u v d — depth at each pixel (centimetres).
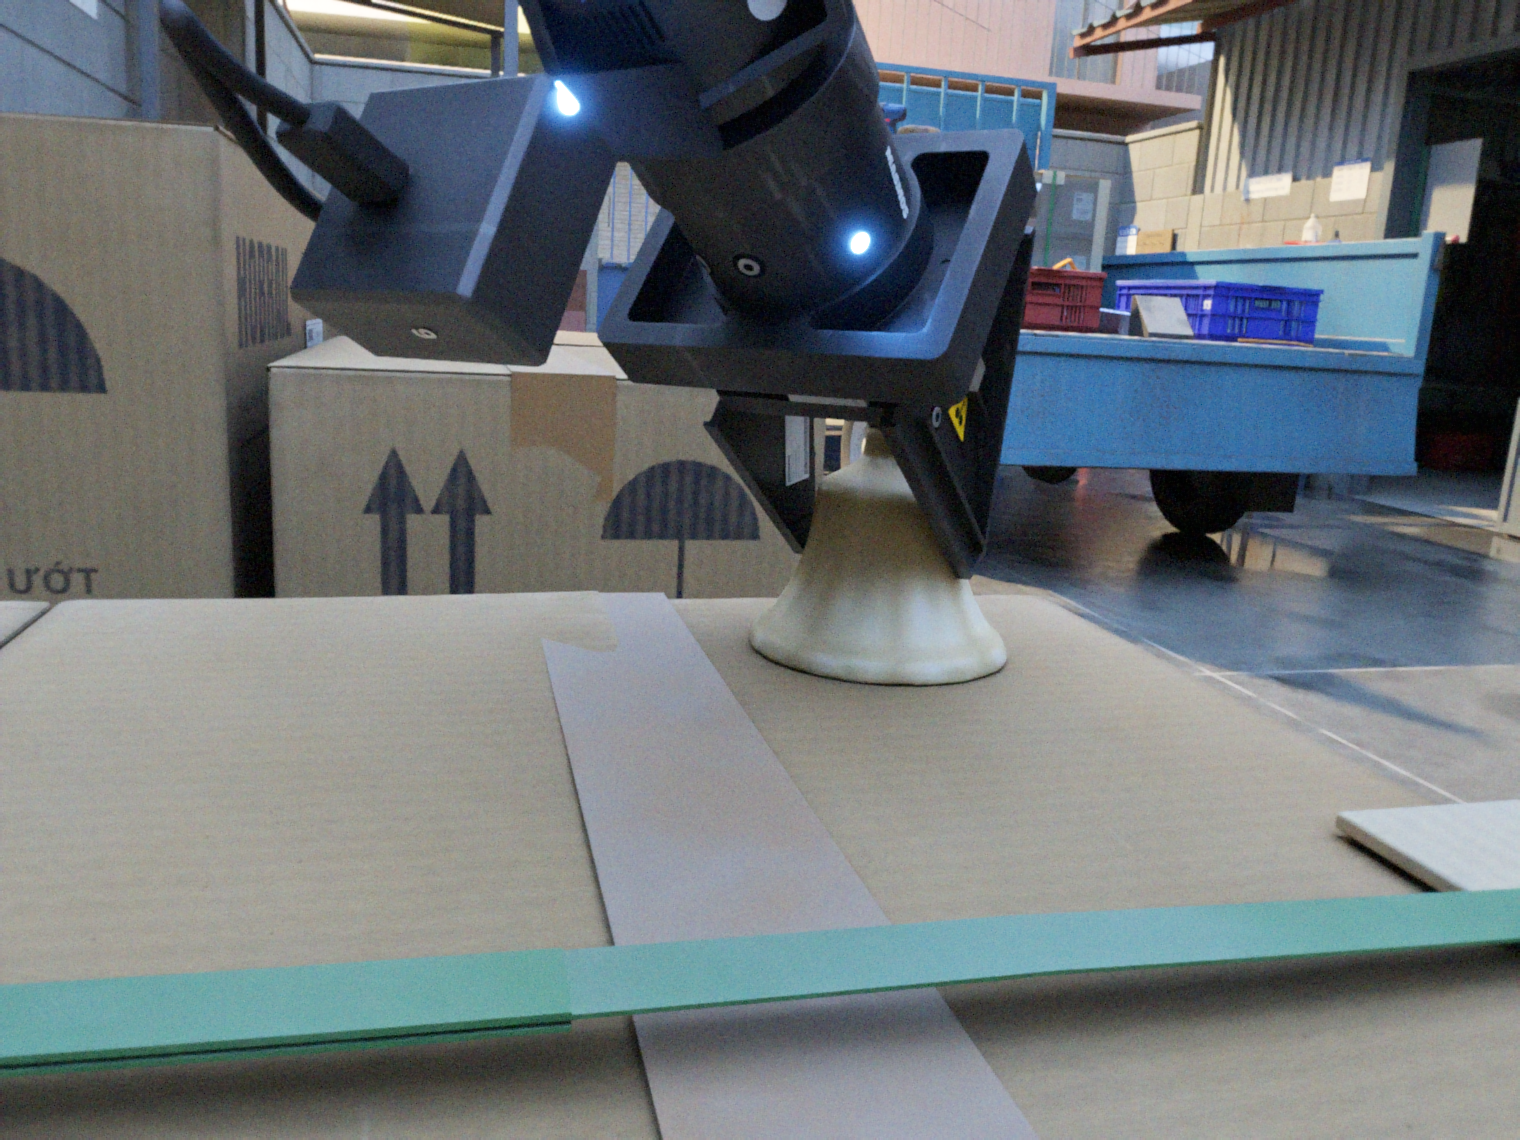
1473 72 751.3
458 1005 15.2
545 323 19.1
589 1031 17.0
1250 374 343.5
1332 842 24.7
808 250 27.1
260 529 60.5
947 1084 16.0
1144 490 573.5
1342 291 394.7
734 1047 16.6
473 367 56.4
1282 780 28.1
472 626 37.0
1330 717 240.8
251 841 22.1
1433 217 561.5
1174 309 361.6
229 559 53.0
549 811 24.2
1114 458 333.2
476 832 23.1
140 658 32.1
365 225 19.1
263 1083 15.4
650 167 25.5
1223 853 23.9
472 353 19.6
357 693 30.4
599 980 16.0
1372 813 24.8
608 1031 17.0
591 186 19.6
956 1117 15.4
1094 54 686.1
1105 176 801.7
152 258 49.4
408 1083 15.6
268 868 21.1
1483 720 244.2
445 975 15.8
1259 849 24.1
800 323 28.4
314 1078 15.6
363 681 31.3
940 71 575.4
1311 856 23.9
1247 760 29.3
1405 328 367.8
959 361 27.0
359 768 25.7
